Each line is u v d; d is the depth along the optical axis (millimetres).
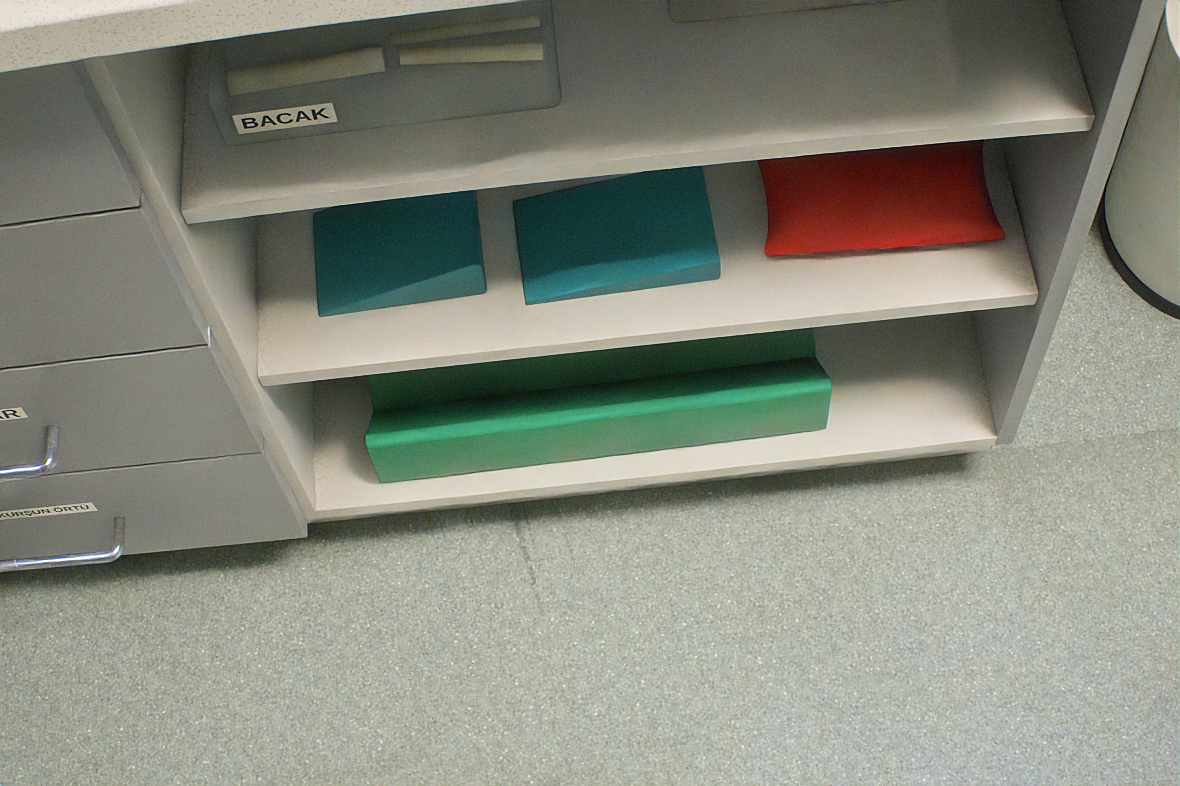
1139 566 1667
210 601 1706
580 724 1631
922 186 1399
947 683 1627
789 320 1399
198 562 1726
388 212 1432
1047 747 1592
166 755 1636
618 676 1650
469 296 1423
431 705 1647
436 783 1612
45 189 1085
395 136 1197
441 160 1186
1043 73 1194
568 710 1637
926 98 1188
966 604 1662
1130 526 1687
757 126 1184
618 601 1684
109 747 1642
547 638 1671
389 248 1417
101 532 1569
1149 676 1616
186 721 1650
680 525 1717
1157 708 1601
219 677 1670
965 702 1617
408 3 920
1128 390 1755
